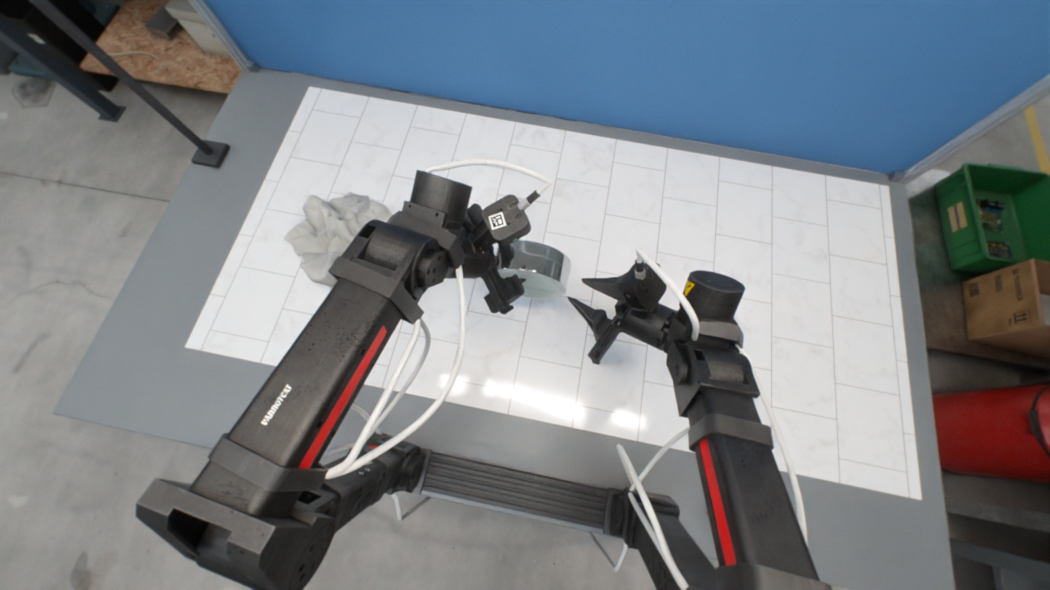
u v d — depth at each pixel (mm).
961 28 594
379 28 789
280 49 888
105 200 1650
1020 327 1172
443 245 385
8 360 1439
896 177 863
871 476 685
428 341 466
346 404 308
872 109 744
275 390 277
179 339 743
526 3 686
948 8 574
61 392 1407
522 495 650
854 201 858
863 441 703
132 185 1675
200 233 812
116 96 1820
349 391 308
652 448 695
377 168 866
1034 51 603
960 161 1777
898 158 837
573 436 699
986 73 646
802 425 710
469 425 702
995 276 1273
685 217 839
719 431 342
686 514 663
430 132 898
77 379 717
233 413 703
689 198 854
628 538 512
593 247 814
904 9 585
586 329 760
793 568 268
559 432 701
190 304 764
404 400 714
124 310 759
